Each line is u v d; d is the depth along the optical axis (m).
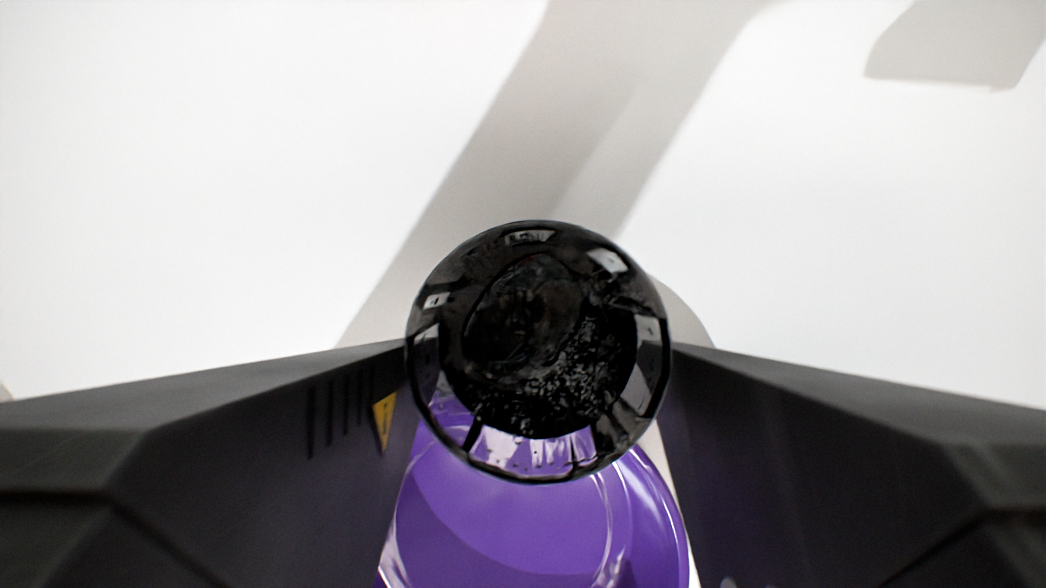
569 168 0.243
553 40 0.238
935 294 0.246
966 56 0.238
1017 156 0.241
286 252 0.247
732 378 0.068
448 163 0.243
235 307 0.249
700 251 0.245
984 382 0.250
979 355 0.249
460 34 0.238
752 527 0.061
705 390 0.079
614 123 0.241
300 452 0.056
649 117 0.241
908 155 0.241
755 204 0.244
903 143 0.241
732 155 0.242
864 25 0.237
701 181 0.243
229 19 0.238
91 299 0.249
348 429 0.070
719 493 0.072
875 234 0.244
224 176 0.244
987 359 0.249
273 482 0.050
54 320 0.250
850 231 0.244
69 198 0.245
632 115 0.241
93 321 0.250
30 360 0.252
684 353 0.090
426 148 0.242
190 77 0.241
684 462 0.090
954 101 0.239
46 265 0.248
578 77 0.239
